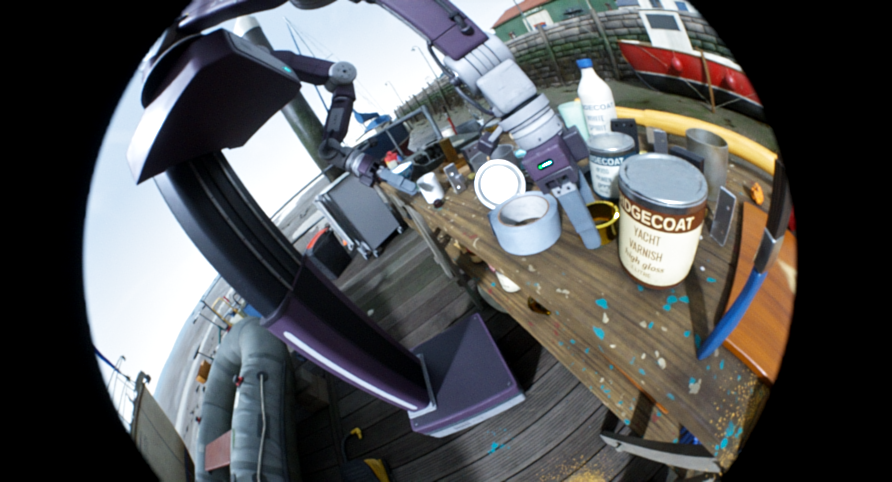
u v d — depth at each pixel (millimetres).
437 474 706
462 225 482
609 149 254
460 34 156
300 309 446
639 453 260
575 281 260
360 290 2103
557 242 321
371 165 525
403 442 889
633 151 242
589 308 225
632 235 181
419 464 771
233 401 1054
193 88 102
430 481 686
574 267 275
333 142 530
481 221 459
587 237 262
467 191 595
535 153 212
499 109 207
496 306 1249
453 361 874
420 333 1390
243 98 243
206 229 275
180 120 124
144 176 109
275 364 971
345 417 1125
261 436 557
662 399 120
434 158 908
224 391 1024
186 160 221
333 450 956
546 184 233
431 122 1574
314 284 550
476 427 824
